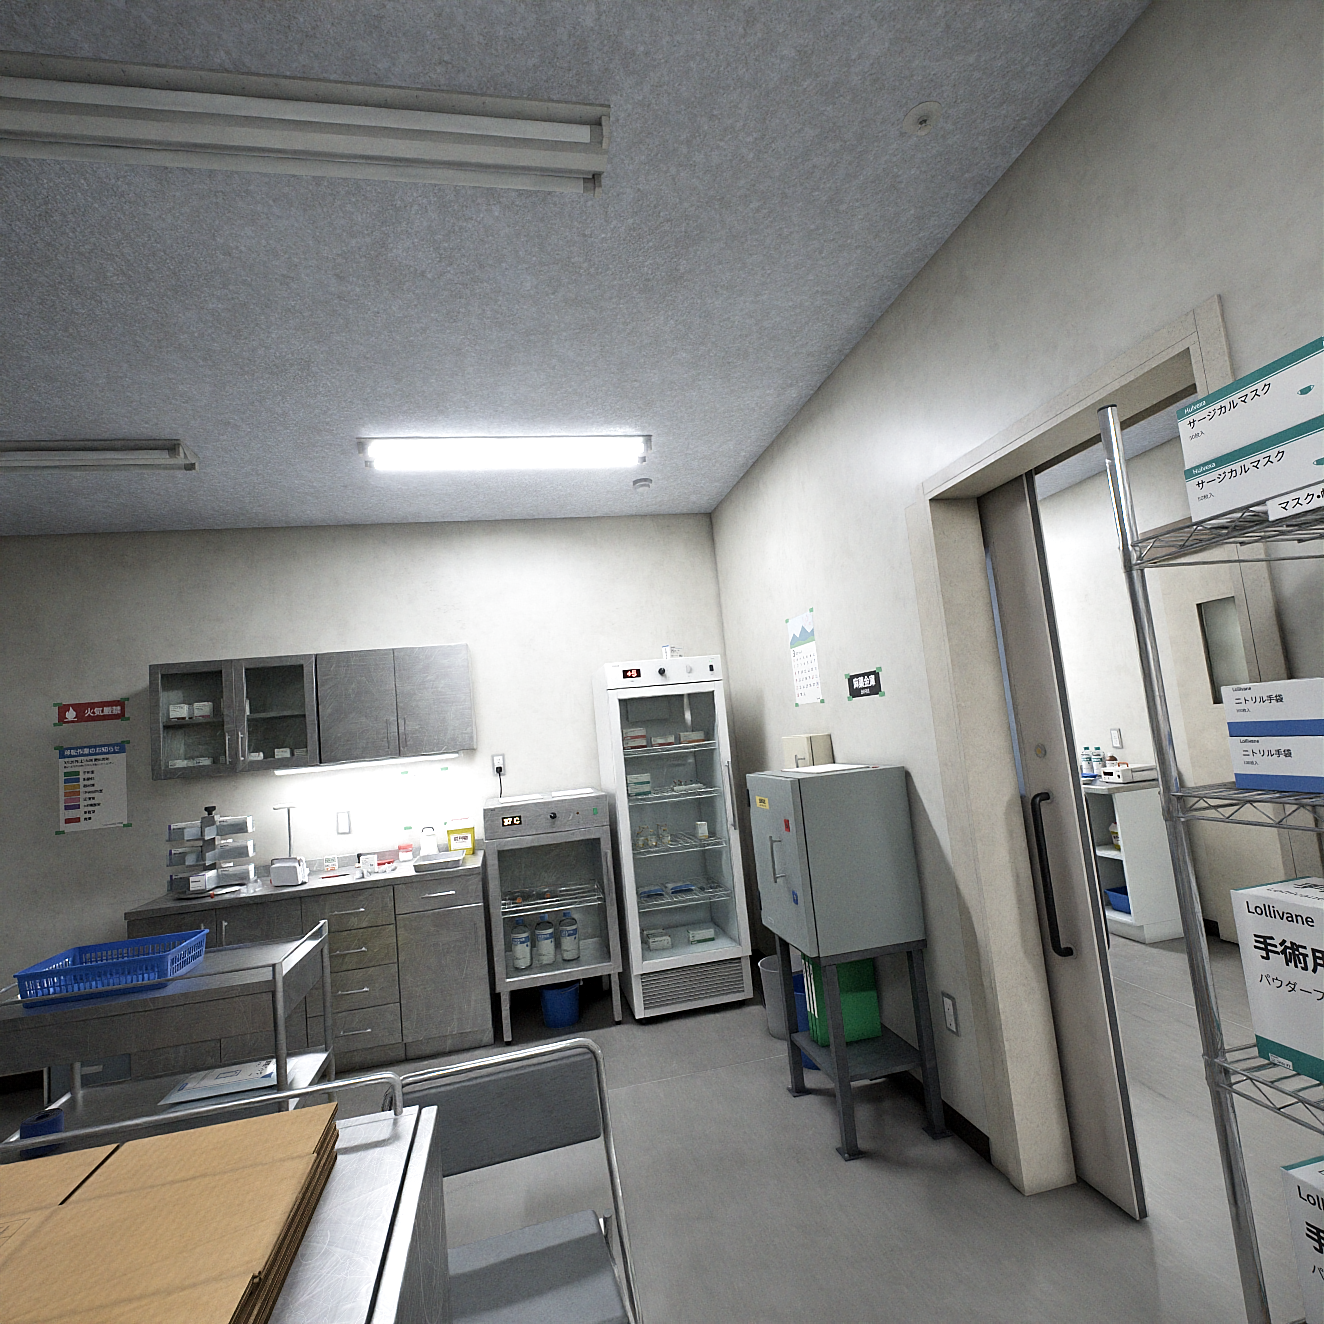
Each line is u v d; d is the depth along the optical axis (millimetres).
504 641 4100
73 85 1298
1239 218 1265
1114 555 4344
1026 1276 1732
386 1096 1440
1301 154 1164
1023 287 1775
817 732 3153
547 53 1378
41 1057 1705
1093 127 1544
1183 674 3892
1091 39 1462
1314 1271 887
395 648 3667
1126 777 4023
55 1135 702
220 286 1946
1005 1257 1797
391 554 4029
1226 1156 933
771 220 1900
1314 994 863
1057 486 4619
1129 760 4349
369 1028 3231
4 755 3541
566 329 2311
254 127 1418
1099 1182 1980
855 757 2823
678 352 2519
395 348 2323
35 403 2440
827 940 2330
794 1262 1849
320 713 3559
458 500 3791
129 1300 459
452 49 1352
